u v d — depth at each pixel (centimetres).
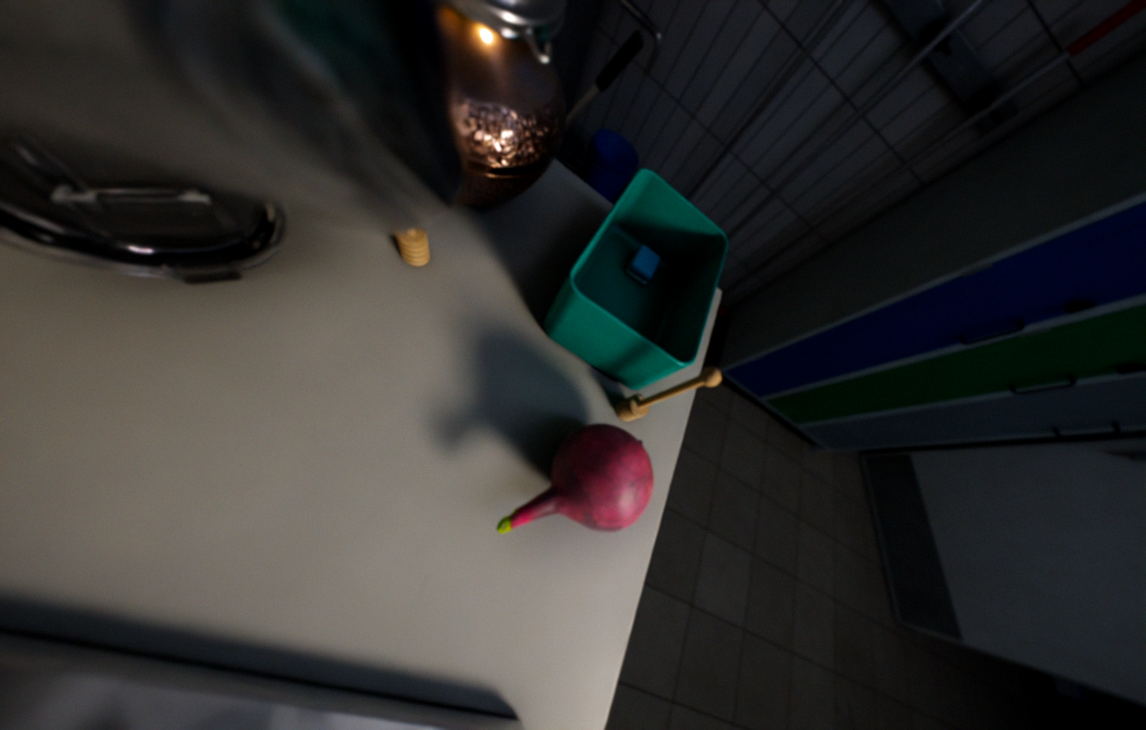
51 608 12.2
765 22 87.9
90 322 15.1
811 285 125.2
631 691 99.1
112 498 13.7
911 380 111.5
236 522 15.0
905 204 105.5
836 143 102.6
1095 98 72.8
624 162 117.6
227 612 14.0
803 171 112.1
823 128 100.9
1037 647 124.5
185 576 13.8
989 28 75.2
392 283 21.8
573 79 110.4
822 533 161.4
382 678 15.5
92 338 14.9
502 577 19.0
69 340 14.6
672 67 103.3
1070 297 74.1
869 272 103.0
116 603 12.9
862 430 145.3
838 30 84.1
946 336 93.6
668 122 116.1
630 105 116.5
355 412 18.5
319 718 13.2
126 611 12.9
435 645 16.7
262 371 17.3
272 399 17.1
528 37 13.3
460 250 25.0
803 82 94.4
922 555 161.1
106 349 15.0
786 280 142.5
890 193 107.6
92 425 14.1
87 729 10.9
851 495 182.7
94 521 13.3
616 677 20.0
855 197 112.4
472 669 17.0
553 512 17.7
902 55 83.3
